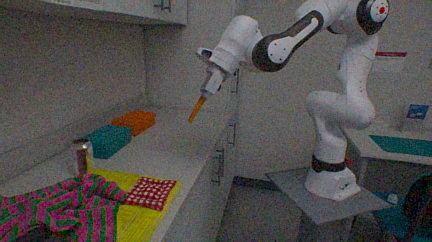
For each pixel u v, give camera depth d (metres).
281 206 2.154
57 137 0.989
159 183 0.802
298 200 0.932
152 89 1.704
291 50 0.690
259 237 1.805
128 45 1.455
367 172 2.127
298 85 2.069
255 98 2.184
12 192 0.747
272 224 1.938
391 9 1.768
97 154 0.970
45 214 0.548
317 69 2.000
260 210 2.097
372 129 1.850
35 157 0.895
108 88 1.313
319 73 2.005
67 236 0.584
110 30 1.279
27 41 0.840
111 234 0.591
